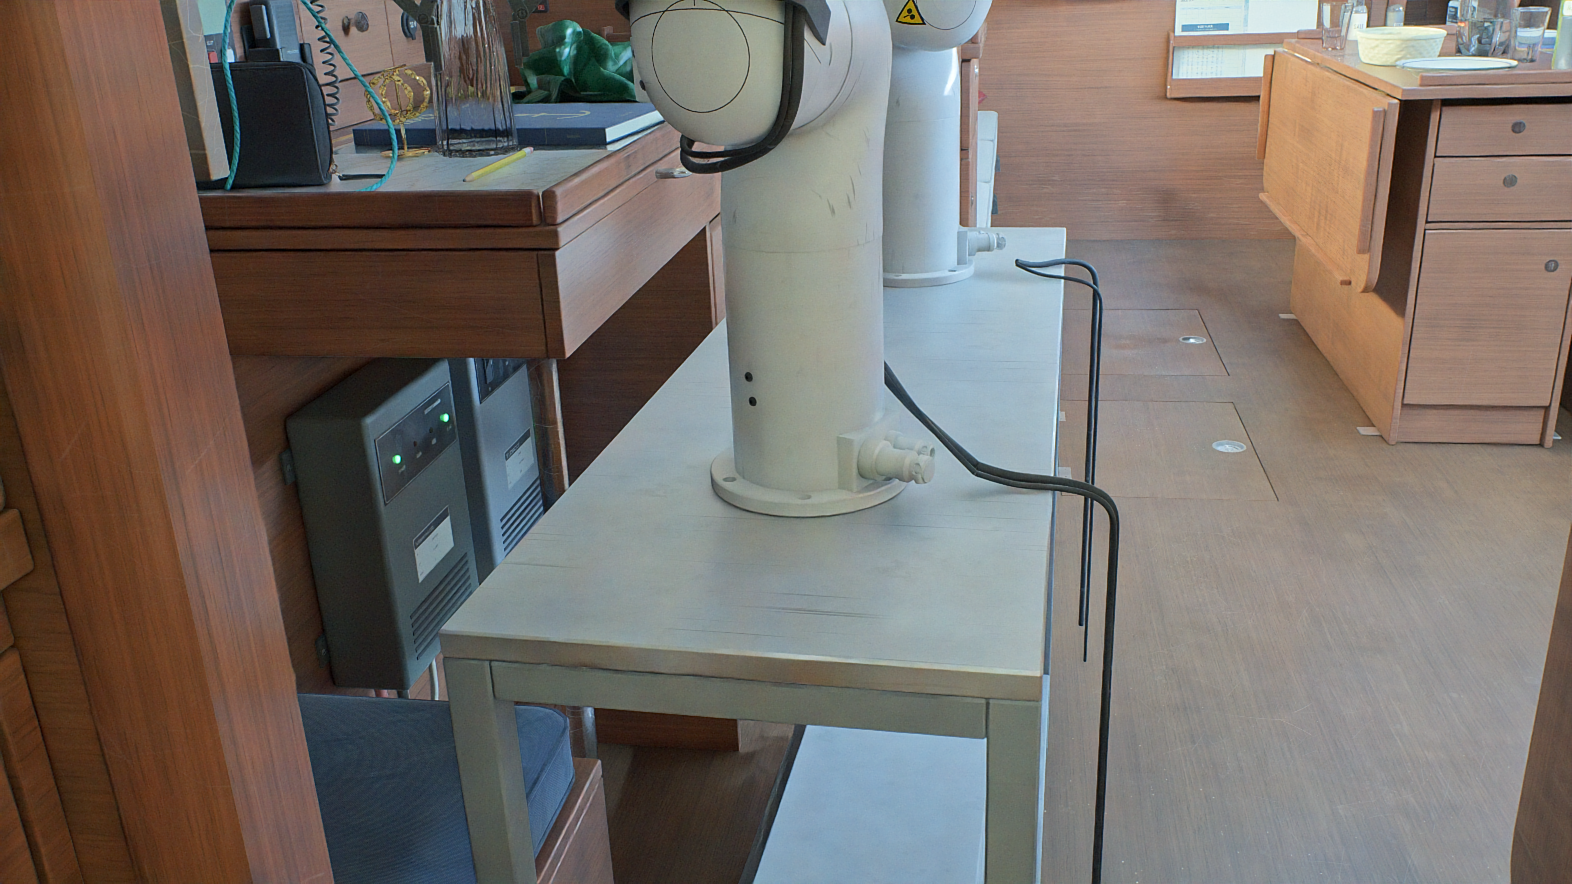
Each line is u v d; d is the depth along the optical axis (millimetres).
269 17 1419
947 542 735
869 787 1269
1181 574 2198
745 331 765
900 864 1162
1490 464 2580
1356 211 2615
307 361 1225
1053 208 4549
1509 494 2445
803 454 777
